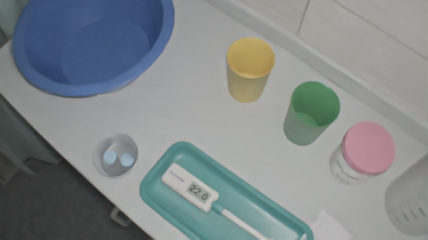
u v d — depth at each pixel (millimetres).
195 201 493
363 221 503
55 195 1355
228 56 514
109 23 645
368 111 579
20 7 692
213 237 487
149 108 575
